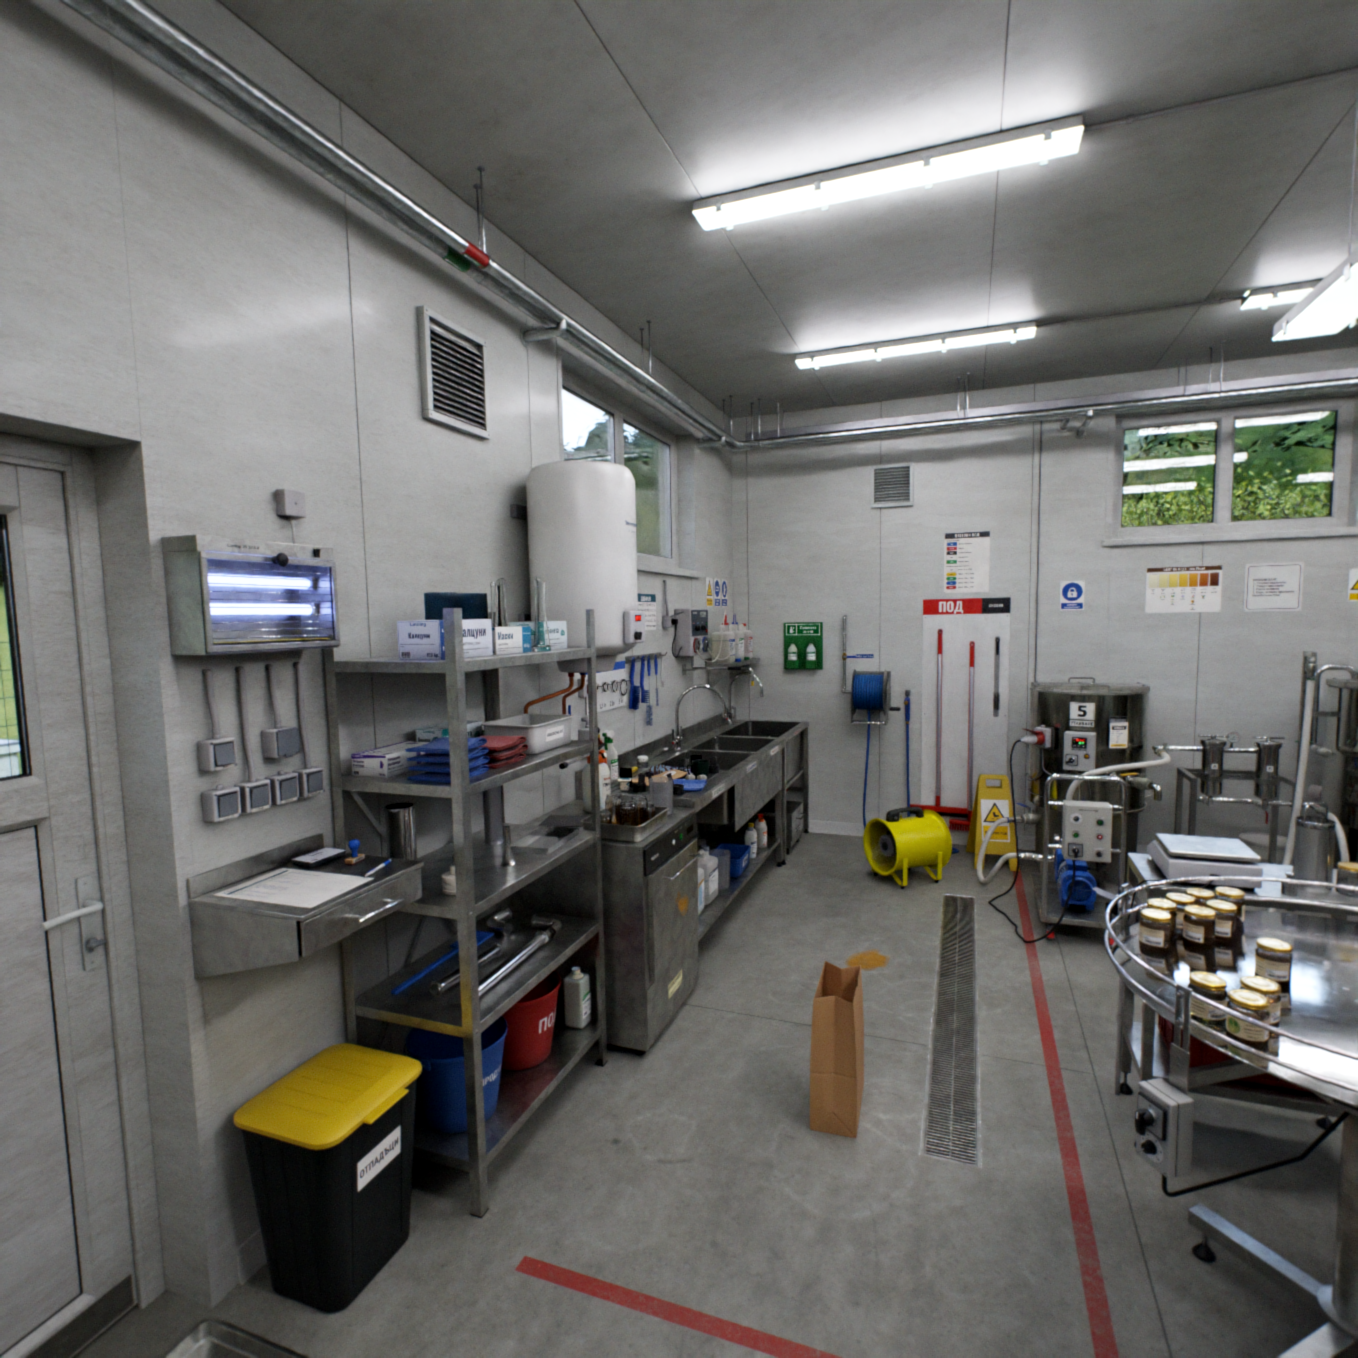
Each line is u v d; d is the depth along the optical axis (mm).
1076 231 3106
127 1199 1891
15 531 1657
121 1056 1858
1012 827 5064
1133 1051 2510
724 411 5725
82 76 1596
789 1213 2182
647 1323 1850
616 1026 2977
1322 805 4512
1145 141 2517
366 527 2366
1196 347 4521
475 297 2866
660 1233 2120
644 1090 2763
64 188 1567
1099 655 5193
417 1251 2075
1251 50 2114
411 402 2547
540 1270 2006
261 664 2021
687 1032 3144
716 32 2011
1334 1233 2075
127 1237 1893
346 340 2279
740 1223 2149
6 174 1473
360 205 2323
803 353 4471
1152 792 4956
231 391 1928
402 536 2517
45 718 1707
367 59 2083
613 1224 2154
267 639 2033
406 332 2520
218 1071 1922
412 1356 1778
